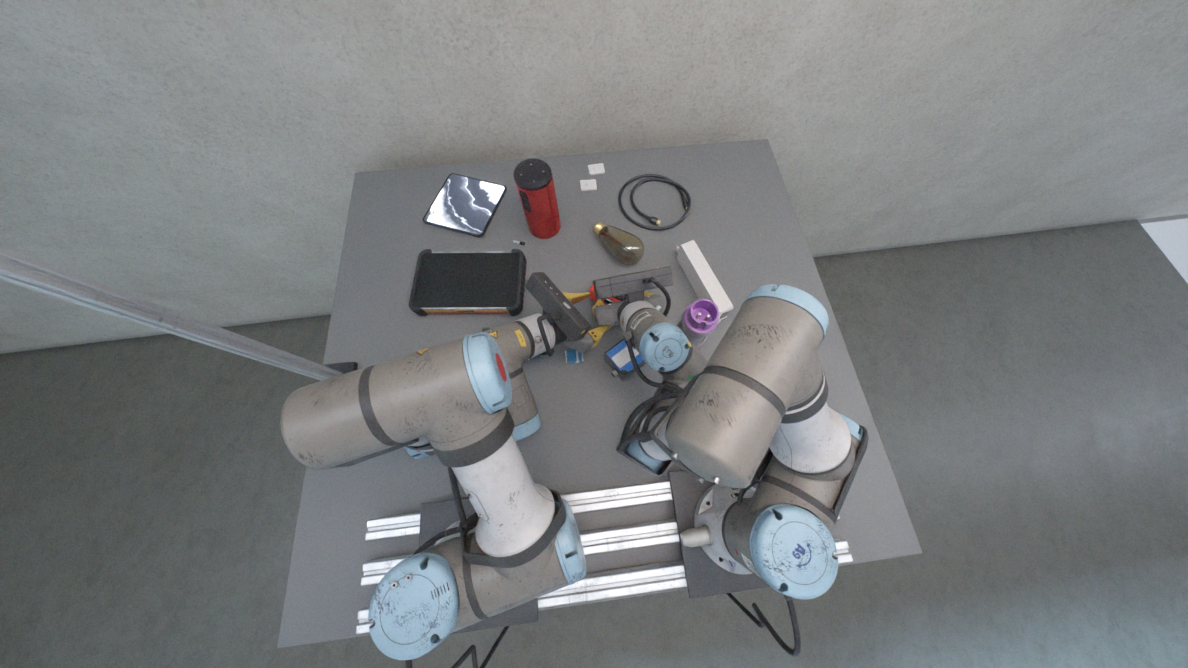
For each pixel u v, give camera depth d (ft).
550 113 2.826
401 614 1.180
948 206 4.872
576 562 1.283
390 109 2.621
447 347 1.016
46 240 3.277
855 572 4.185
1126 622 4.032
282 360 1.807
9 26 1.907
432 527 1.867
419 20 2.151
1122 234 5.948
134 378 4.903
